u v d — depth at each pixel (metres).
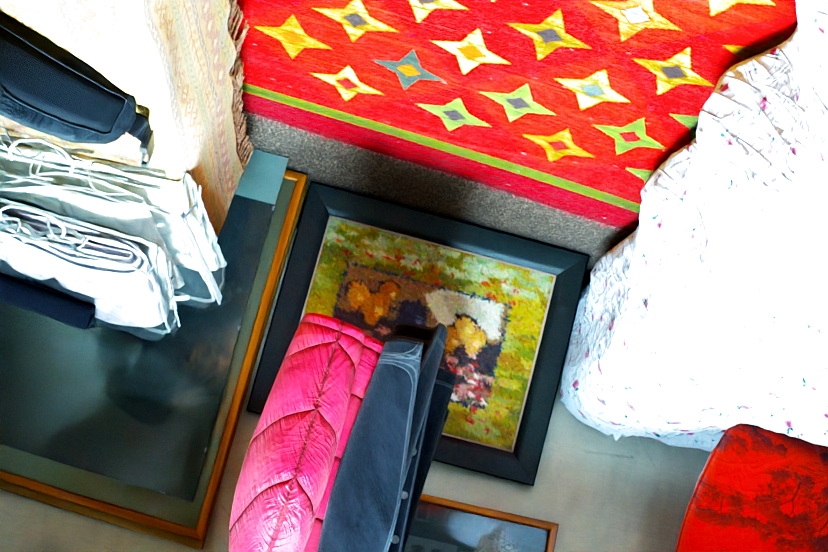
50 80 1.369
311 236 2.528
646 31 1.616
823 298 1.471
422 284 2.547
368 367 1.921
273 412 1.802
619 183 2.147
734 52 1.603
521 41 1.740
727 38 1.574
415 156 2.275
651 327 1.916
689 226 1.759
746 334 1.591
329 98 2.116
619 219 2.314
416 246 2.561
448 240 2.548
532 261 2.547
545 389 2.496
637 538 2.469
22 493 2.348
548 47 1.736
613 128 1.939
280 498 1.700
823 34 1.203
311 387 1.797
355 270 2.544
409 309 2.536
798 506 2.051
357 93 2.066
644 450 2.546
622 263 2.179
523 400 2.514
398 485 1.785
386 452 1.800
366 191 2.539
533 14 1.656
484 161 2.213
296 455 1.734
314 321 1.867
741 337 1.602
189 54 1.533
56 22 1.313
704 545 2.130
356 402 1.903
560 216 2.390
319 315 1.871
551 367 2.505
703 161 1.593
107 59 1.359
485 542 2.418
